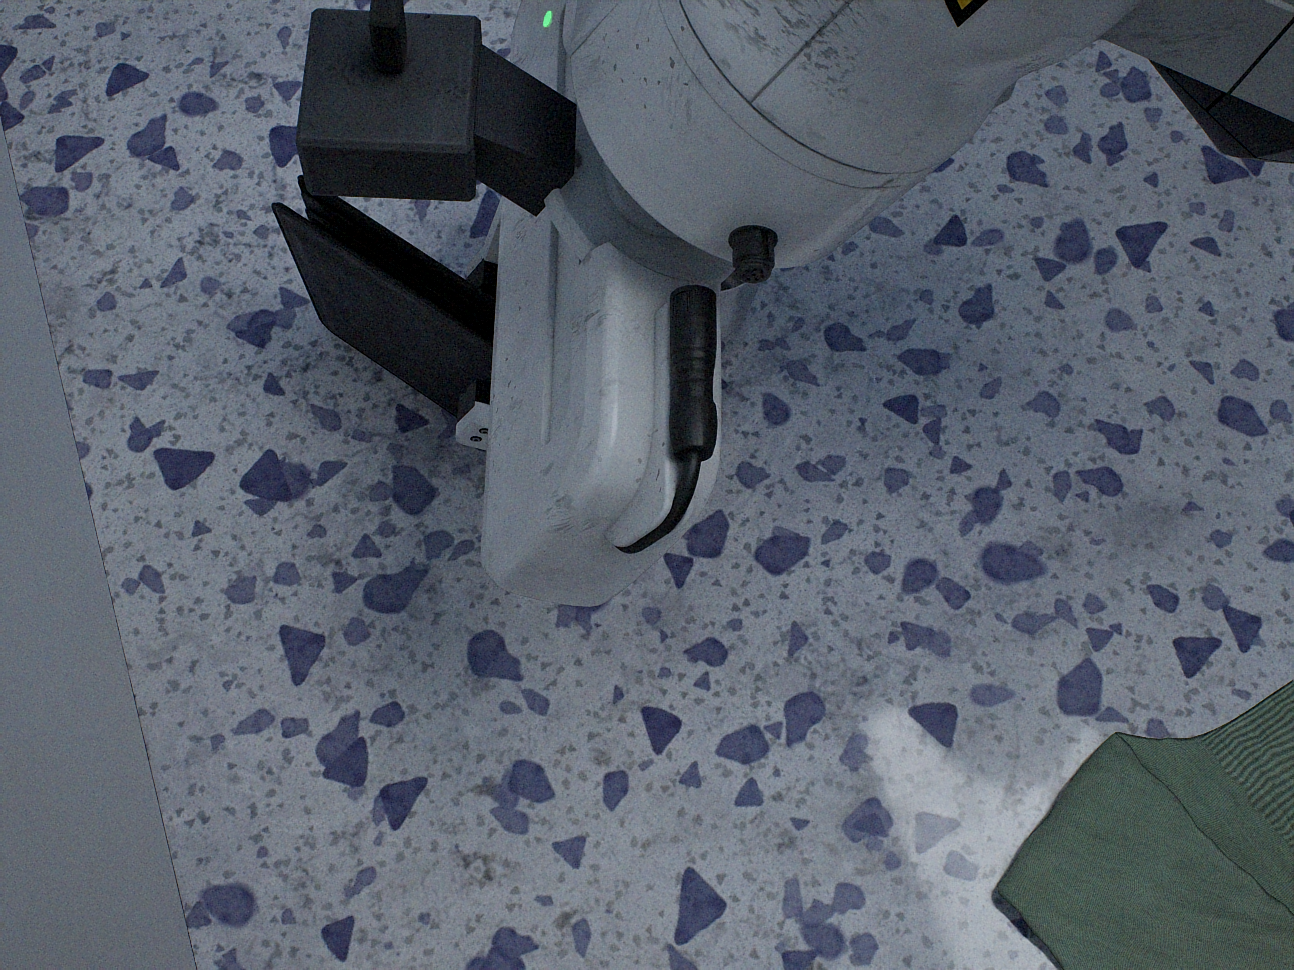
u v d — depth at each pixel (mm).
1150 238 600
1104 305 589
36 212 611
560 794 521
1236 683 532
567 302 417
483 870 512
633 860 512
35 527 482
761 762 524
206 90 632
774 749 526
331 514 560
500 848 514
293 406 577
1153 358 580
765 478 564
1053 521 556
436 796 521
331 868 513
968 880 508
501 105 390
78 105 630
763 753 525
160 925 476
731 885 509
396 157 377
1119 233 601
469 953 502
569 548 398
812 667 536
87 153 621
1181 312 587
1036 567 549
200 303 594
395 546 555
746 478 564
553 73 458
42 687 436
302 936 504
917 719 529
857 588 547
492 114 386
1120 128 619
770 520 557
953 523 556
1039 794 519
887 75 320
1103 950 495
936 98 327
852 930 503
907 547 553
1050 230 602
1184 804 514
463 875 511
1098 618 542
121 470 568
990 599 545
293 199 611
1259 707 527
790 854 512
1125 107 623
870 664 537
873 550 552
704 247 371
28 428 513
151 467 568
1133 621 541
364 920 506
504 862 513
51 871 394
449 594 548
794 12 316
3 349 514
